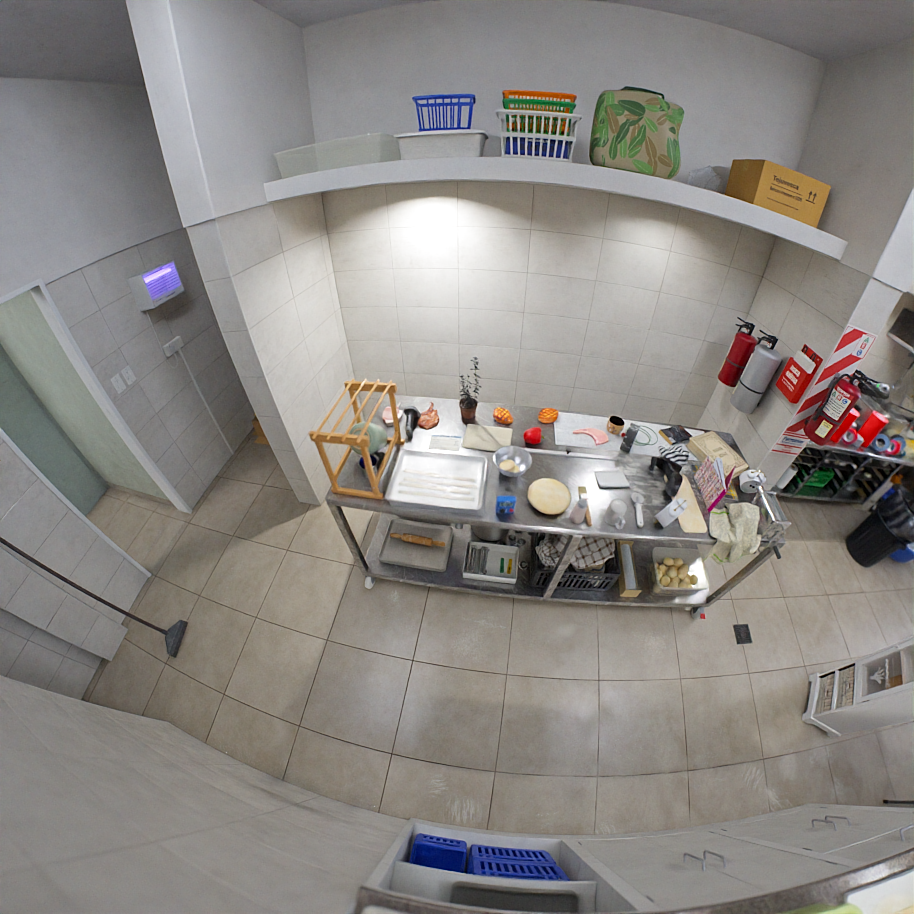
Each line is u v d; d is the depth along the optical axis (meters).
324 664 1.648
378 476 1.386
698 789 1.058
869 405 1.648
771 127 0.994
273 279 1.561
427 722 1.449
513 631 1.804
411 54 1.131
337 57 1.142
